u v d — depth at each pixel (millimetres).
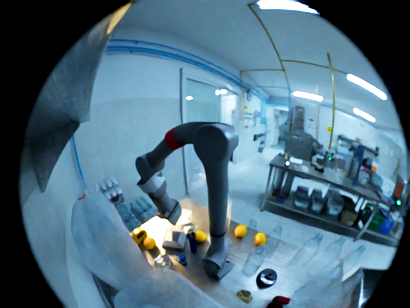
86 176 884
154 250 471
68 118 114
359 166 853
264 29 741
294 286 297
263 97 4479
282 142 8859
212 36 1104
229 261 422
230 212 1904
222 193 254
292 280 323
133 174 1410
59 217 192
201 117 2117
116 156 1158
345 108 2653
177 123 1751
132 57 776
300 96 3870
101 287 193
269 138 6200
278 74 2380
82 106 106
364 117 2088
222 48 1510
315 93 2824
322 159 2443
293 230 1478
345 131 2101
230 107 6767
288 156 1461
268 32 791
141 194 1577
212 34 1045
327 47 487
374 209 655
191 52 1360
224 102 6775
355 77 631
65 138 165
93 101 699
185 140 250
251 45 1286
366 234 906
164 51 991
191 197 2259
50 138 113
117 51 574
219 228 297
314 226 1469
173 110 1611
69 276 86
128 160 1304
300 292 264
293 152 2889
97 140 907
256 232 581
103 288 201
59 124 106
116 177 1218
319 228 1411
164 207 424
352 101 1702
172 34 926
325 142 2682
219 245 330
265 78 2933
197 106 1952
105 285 233
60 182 292
